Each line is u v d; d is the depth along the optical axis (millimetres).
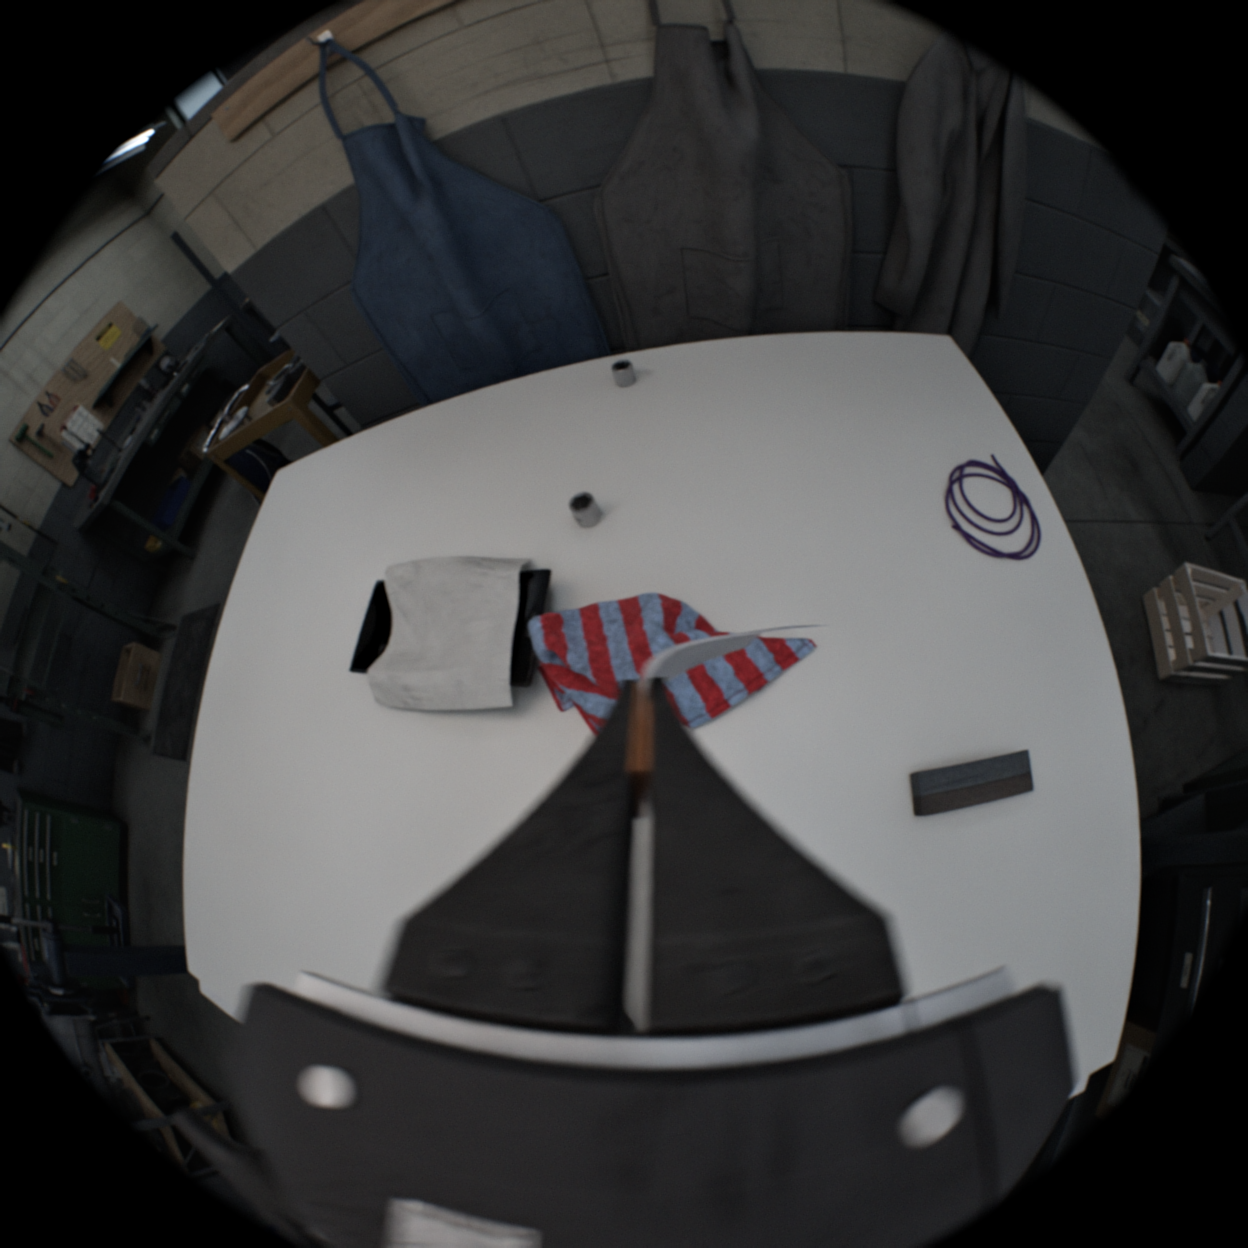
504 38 278
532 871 63
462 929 54
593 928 54
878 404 597
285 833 570
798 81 334
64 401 1371
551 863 64
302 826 567
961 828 376
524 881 62
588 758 85
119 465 1668
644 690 99
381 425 893
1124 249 328
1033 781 364
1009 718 399
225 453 1015
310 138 370
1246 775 361
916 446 554
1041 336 684
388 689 572
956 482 518
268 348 1139
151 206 1325
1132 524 998
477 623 563
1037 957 282
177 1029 1111
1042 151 254
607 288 807
